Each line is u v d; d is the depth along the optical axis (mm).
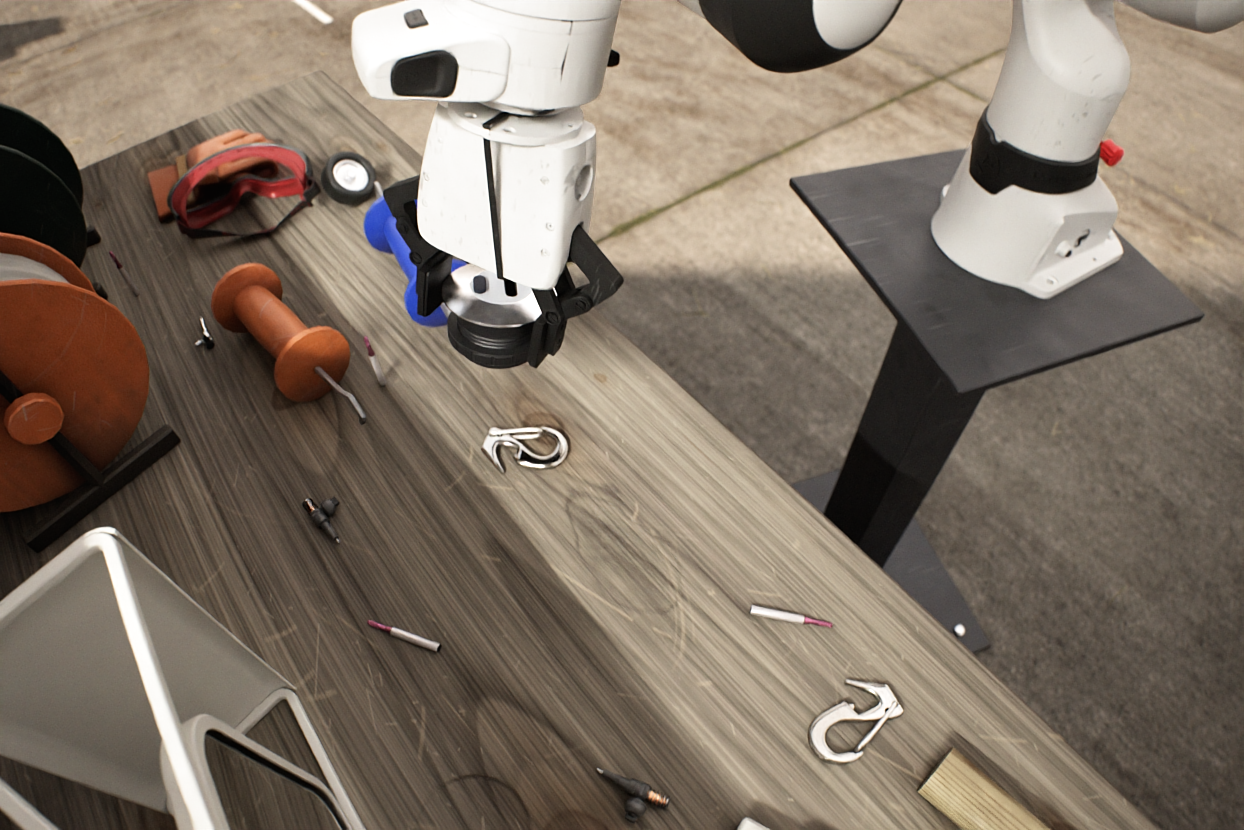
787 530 561
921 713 473
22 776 441
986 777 425
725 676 493
